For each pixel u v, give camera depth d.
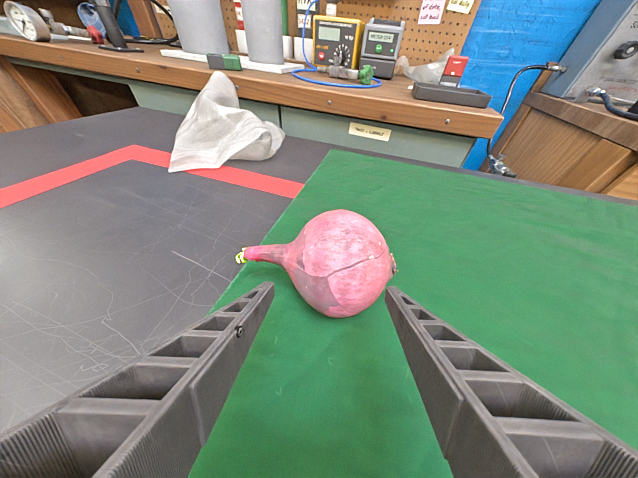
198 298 0.155
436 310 0.164
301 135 0.512
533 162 0.701
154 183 0.259
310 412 0.112
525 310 0.172
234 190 0.264
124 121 0.403
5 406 0.105
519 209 0.291
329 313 0.122
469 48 0.776
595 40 0.609
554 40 0.715
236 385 0.118
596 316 0.174
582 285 0.197
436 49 0.782
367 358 0.134
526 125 0.783
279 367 0.126
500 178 0.365
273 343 0.136
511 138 0.849
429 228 0.241
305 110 0.471
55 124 0.362
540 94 0.738
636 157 0.440
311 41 0.719
